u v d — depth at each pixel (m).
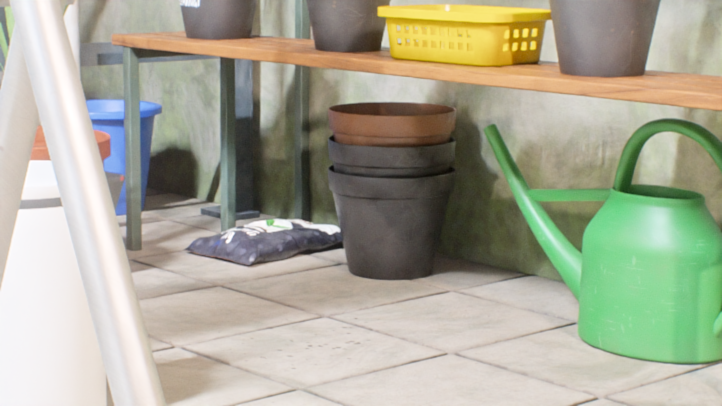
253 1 2.500
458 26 2.032
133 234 2.617
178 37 2.529
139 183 2.611
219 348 2.019
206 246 2.582
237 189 2.920
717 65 2.164
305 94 2.823
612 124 2.315
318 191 2.847
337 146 2.393
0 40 2.313
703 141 1.936
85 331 1.657
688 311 1.945
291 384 1.864
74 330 1.643
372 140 2.358
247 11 2.491
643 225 1.966
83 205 0.587
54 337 1.629
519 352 2.011
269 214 2.964
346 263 2.549
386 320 2.172
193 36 2.493
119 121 2.890
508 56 2.034
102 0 3.323
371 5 2.234
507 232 2.500
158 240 2.716
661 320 1.955
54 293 1.622
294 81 2.865
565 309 2.242
